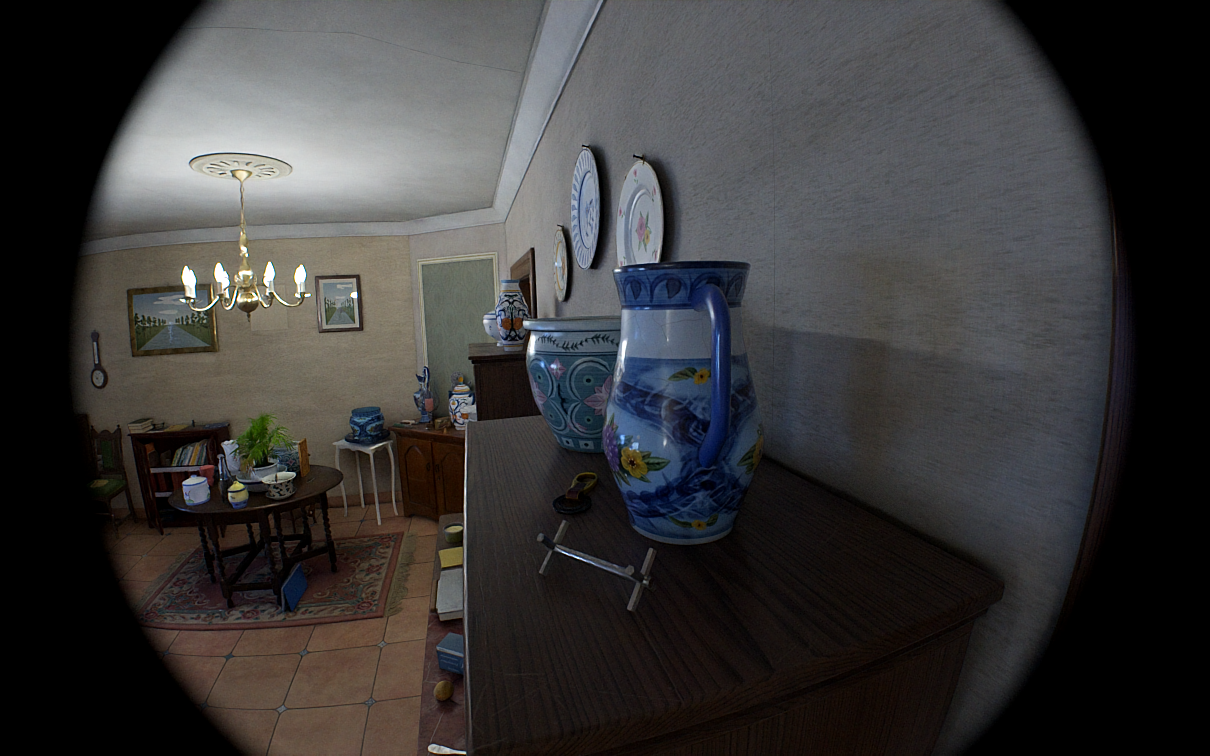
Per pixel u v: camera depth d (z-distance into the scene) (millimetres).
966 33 266
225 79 1340
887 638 225
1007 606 265
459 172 2733
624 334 344
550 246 1834
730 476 314
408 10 1135
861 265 386
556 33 1229
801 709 234
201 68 1229
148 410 3787
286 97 1554
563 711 191
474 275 4028
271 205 3186
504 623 252
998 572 274
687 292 308
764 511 383
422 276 4292
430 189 3099
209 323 3883
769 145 493
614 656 226
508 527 368
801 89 435
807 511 378
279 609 2730
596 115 1118
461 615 1439
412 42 1297
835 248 414
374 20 1161
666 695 199
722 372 266
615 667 218
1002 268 269
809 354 457
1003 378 273
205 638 2372
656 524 335
